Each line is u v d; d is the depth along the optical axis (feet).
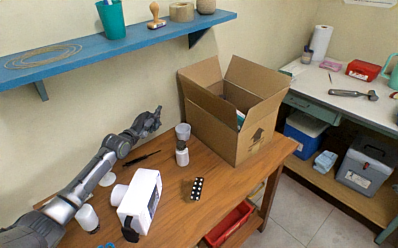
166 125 3.783
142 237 2.432
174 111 3.763
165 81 3.356
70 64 1.860
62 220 1.922
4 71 1.751
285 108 6.956
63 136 2.688
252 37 4.290
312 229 5.003
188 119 3.577
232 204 2.704
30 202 2.775
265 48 4.752
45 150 2.619
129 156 3.355
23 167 2.537
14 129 2.313
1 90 1.631
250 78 3.422
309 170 5.560
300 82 4.759
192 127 3.585
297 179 6.038
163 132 3.809
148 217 2.420
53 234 1.770
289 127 5.679
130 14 2.585
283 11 4.594
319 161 5.355
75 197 2.066
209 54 3.723
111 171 3.145
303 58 5.373
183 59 3.401
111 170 3.159
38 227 1.746
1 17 1.887
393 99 4.177
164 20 2.524
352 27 5.115
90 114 2.795
